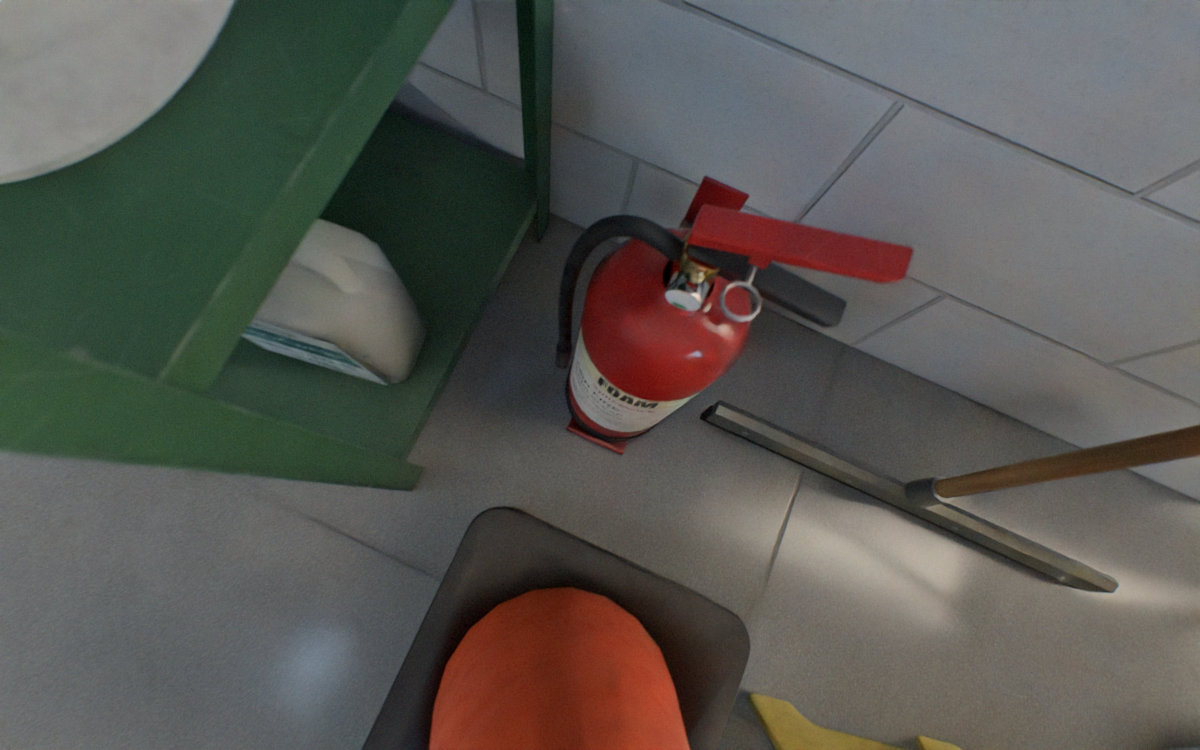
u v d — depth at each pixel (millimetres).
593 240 381
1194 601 772
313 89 270
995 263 549
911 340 740
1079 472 502
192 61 264
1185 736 729
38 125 242
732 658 599
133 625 672
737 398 792
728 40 450
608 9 471
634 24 474
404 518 723
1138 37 333
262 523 709
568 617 512
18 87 239
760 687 706
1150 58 340
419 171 706
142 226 248
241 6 278
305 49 275
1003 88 393
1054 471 521
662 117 559
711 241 315
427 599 702
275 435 336
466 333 667
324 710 666
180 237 248
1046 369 672
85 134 248
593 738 319
